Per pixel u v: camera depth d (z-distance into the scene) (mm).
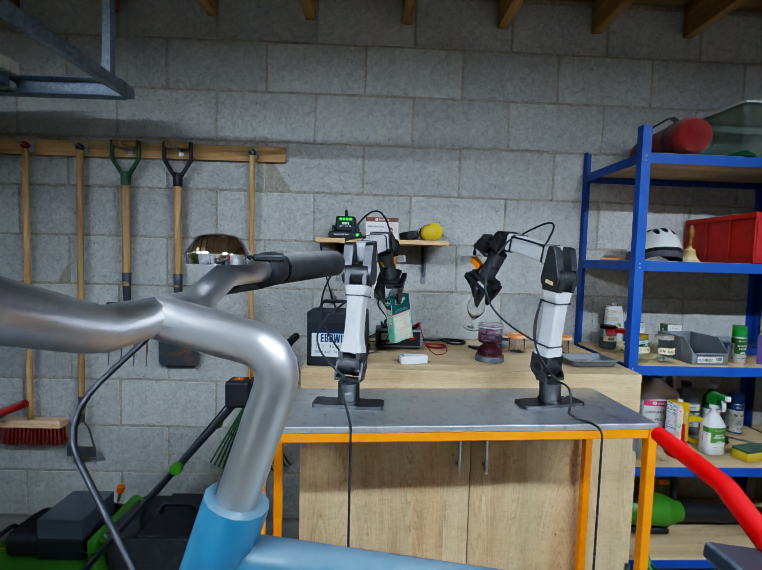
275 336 238
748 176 1908
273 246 2009
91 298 1997
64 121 1943
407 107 1988
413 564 250
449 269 2042
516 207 2033
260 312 2026
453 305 2054
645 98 2020
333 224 2011
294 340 1617
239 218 1996
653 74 2016
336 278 2022
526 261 2051
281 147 1963
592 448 1514
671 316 2091
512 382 1490
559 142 2021
